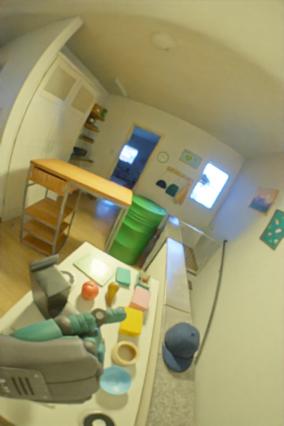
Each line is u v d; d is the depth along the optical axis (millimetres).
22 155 1246
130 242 1873
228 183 3045
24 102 858
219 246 2376
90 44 992
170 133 2968
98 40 903
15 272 977
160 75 1498
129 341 444
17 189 1411
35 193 1795
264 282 1096
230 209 2646
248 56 526
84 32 720
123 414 142
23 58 594
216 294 1660
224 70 877
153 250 1847
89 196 3617
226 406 335
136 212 1757
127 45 972
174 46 806
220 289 1733
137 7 346
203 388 703
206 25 405
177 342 403
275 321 699
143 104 2858
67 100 1362
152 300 718
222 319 1327
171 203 3370
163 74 1447
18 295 821
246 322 990
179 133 2938
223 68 855
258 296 1066
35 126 1191
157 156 3108
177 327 470
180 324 483
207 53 750
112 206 3801
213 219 3232
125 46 998
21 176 1388
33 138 1270
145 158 8129
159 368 324
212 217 3302
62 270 567
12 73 657
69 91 1279
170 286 804
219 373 749
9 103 766
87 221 2546
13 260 1062
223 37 463
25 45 518
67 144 1940
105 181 1552
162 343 431
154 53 1036
